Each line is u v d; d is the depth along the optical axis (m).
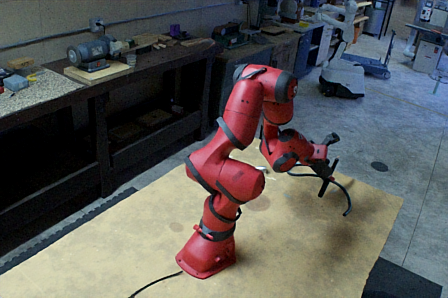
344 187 1.702
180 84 4.087
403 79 6.212
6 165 2.344
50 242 2.393
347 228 1.457
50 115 2.829
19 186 2.437
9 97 2.040
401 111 4.943
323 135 4.106
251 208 1.521
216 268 1.221
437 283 2.352
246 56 3.837
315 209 1.548
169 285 1.153
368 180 3.407
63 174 2.610
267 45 4.164
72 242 1.263
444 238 2.761
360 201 1.619
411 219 2.949
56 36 2.608
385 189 3.300
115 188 2.985
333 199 1.617
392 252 2.603
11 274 1.105
